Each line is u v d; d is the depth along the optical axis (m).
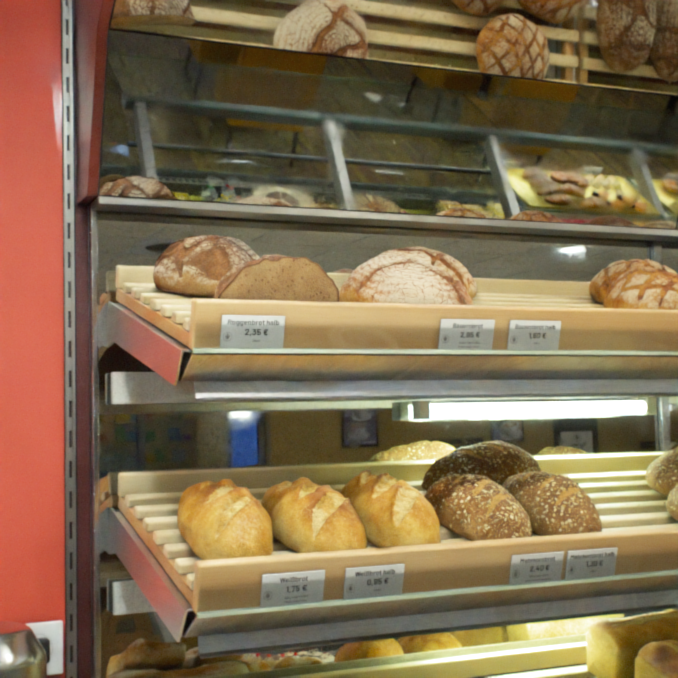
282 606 1.554
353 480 1.827
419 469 2.131
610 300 1.962
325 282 1.639
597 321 1.795
